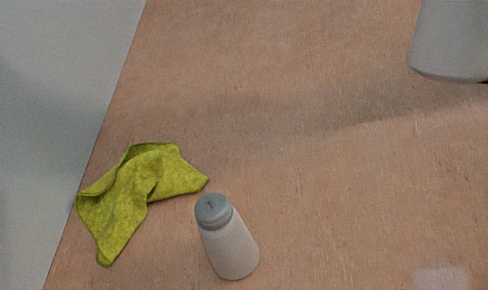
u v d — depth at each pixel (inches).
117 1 37.58
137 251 25.94
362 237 23.31
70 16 31.15
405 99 28.25
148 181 27.34
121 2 38.21
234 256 22.16
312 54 32.82
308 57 32.72
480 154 24.67
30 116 26.40
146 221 27.09
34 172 26.22
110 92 35.02
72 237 27.64
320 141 27.77
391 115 27.73
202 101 32.46
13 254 24.07
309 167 26.76
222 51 35.47
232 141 29.44
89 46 32.96
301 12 36.20
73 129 30.13
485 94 27.07
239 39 35.91
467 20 12.29
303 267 23.05
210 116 31.33
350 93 29.63
